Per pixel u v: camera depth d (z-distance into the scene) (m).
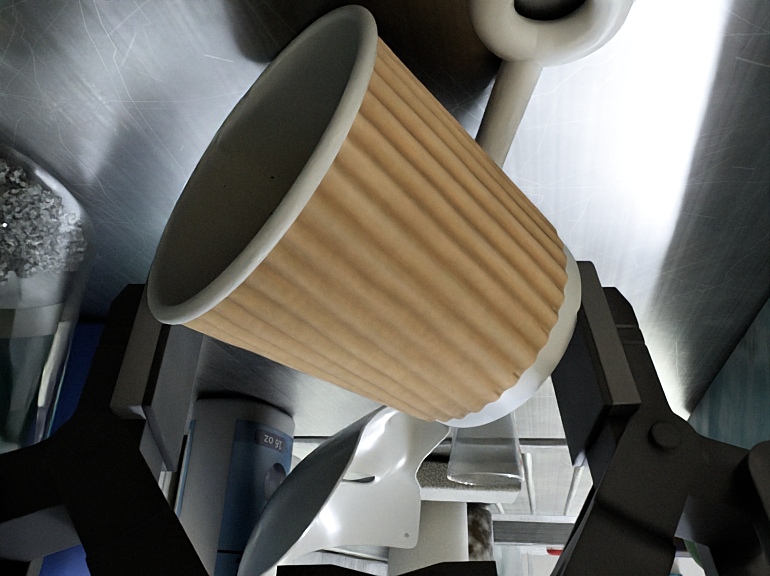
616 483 0.102
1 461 0.105
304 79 0.133
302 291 0.097
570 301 0.126
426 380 0.117
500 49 0.118
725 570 0.114
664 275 0.215
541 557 3.867
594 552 0.090
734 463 0.112
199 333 0.143
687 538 0.116
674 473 0.104
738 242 0.193
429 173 0.102
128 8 0.124
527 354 0.120
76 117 0.155
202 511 0.361
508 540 1.528
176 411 0.124
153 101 0.148
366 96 0.094
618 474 0.103
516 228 0.116
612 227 0.189
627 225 0.188
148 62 0.137
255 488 0.375
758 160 0.157
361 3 0.120
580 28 0.115
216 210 0.139
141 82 0.143
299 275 0.094
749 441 0.231
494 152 0.139
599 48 0.118
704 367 0.299
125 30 0.129
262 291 0.095
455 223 0.105
